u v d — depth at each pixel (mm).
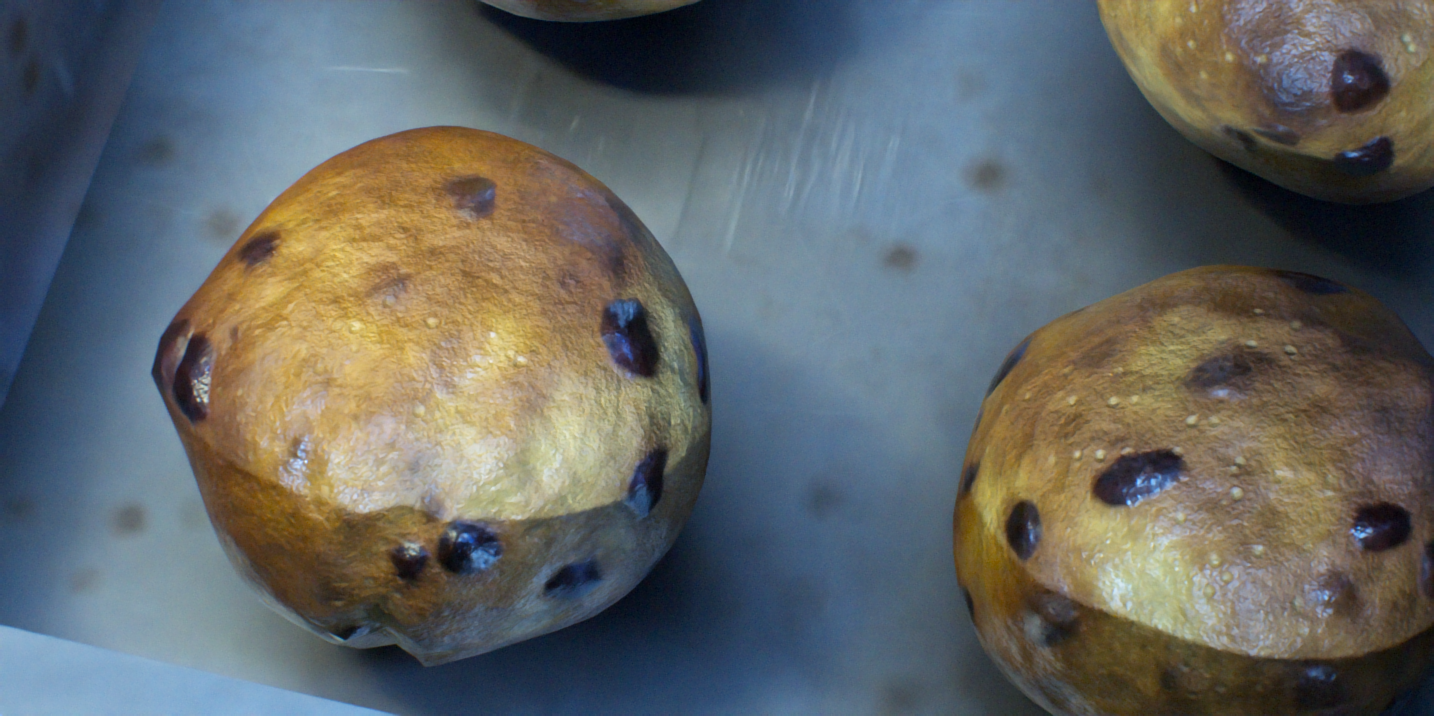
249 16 504
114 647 456
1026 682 428
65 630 457
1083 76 498
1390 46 446
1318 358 416
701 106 496
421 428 413
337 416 414
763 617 457
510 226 422
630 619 457
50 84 487
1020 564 419
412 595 419
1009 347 476
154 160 492
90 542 463
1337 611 409
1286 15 445
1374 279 481
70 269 484
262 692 382
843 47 501
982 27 502
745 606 458
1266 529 407
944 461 468
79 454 470
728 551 462
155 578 460
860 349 476
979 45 501
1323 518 409
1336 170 459
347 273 420
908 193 489
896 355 476
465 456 413
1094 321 430
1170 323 423
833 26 502
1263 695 411
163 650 455
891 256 484
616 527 424
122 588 460
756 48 501
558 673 453
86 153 492
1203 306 423
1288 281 427
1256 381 413
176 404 427
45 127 488
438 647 427
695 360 434
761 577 460
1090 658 416
